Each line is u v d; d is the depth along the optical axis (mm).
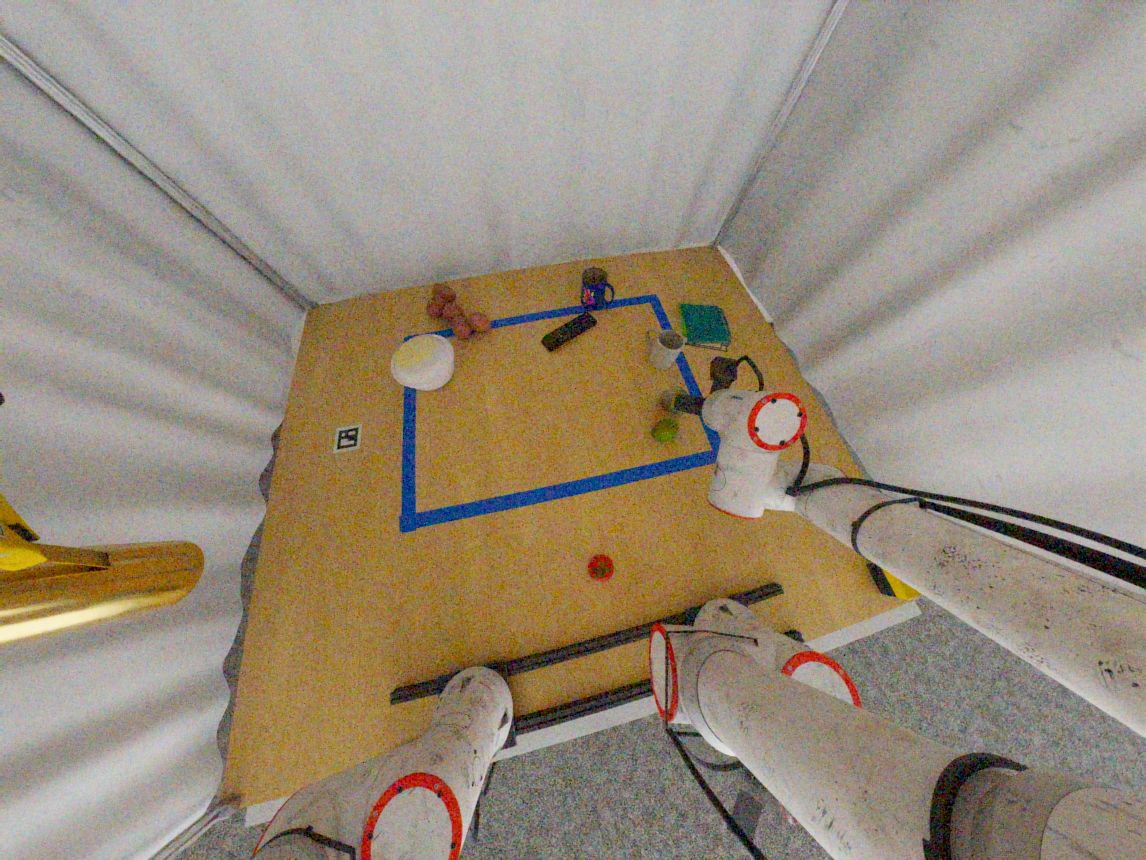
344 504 611
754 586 560
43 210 363
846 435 689
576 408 715
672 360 720
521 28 461
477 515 609
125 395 426
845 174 560
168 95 424
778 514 618
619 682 495
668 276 915
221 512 516
